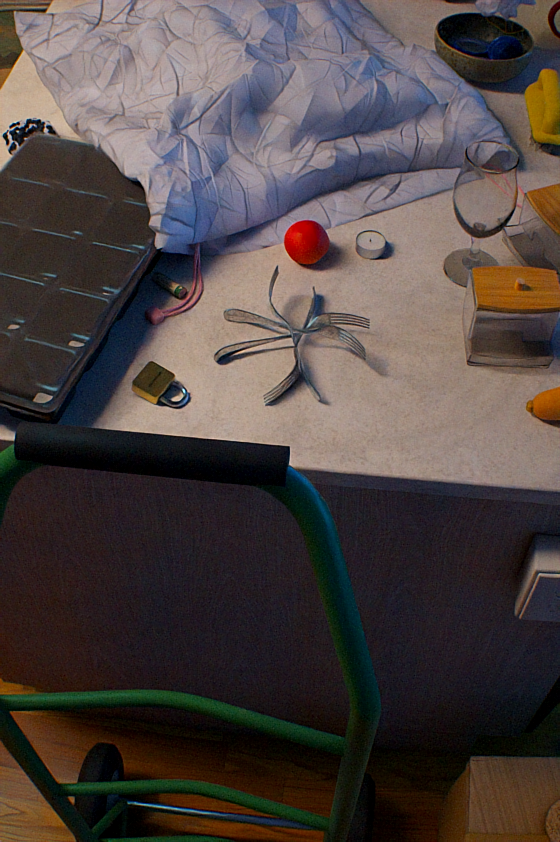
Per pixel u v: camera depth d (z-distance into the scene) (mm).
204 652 1522
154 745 1795
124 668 1617
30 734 1802
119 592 1391
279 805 1141
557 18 1668
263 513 1178
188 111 1295
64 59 1436
